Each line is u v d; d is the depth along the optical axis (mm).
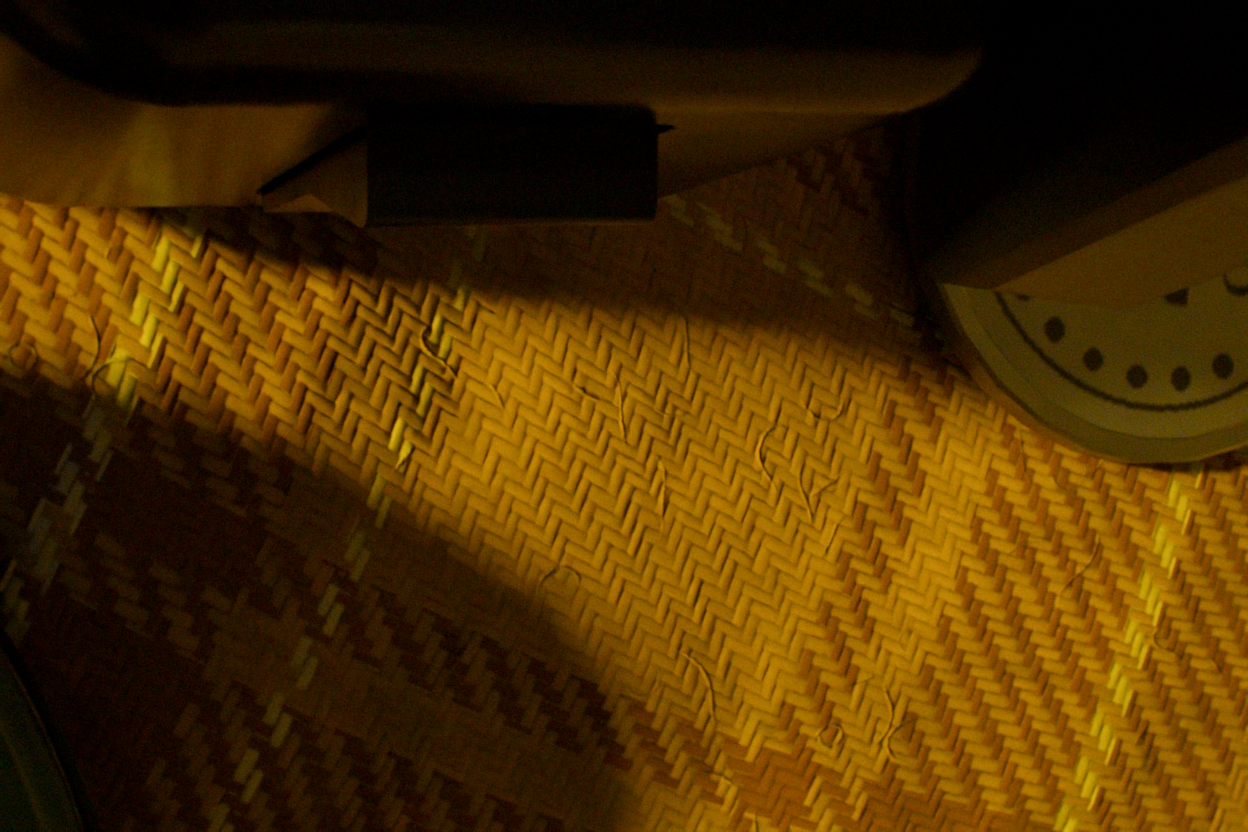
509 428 87
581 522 88
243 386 83
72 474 80
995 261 70
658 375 89
